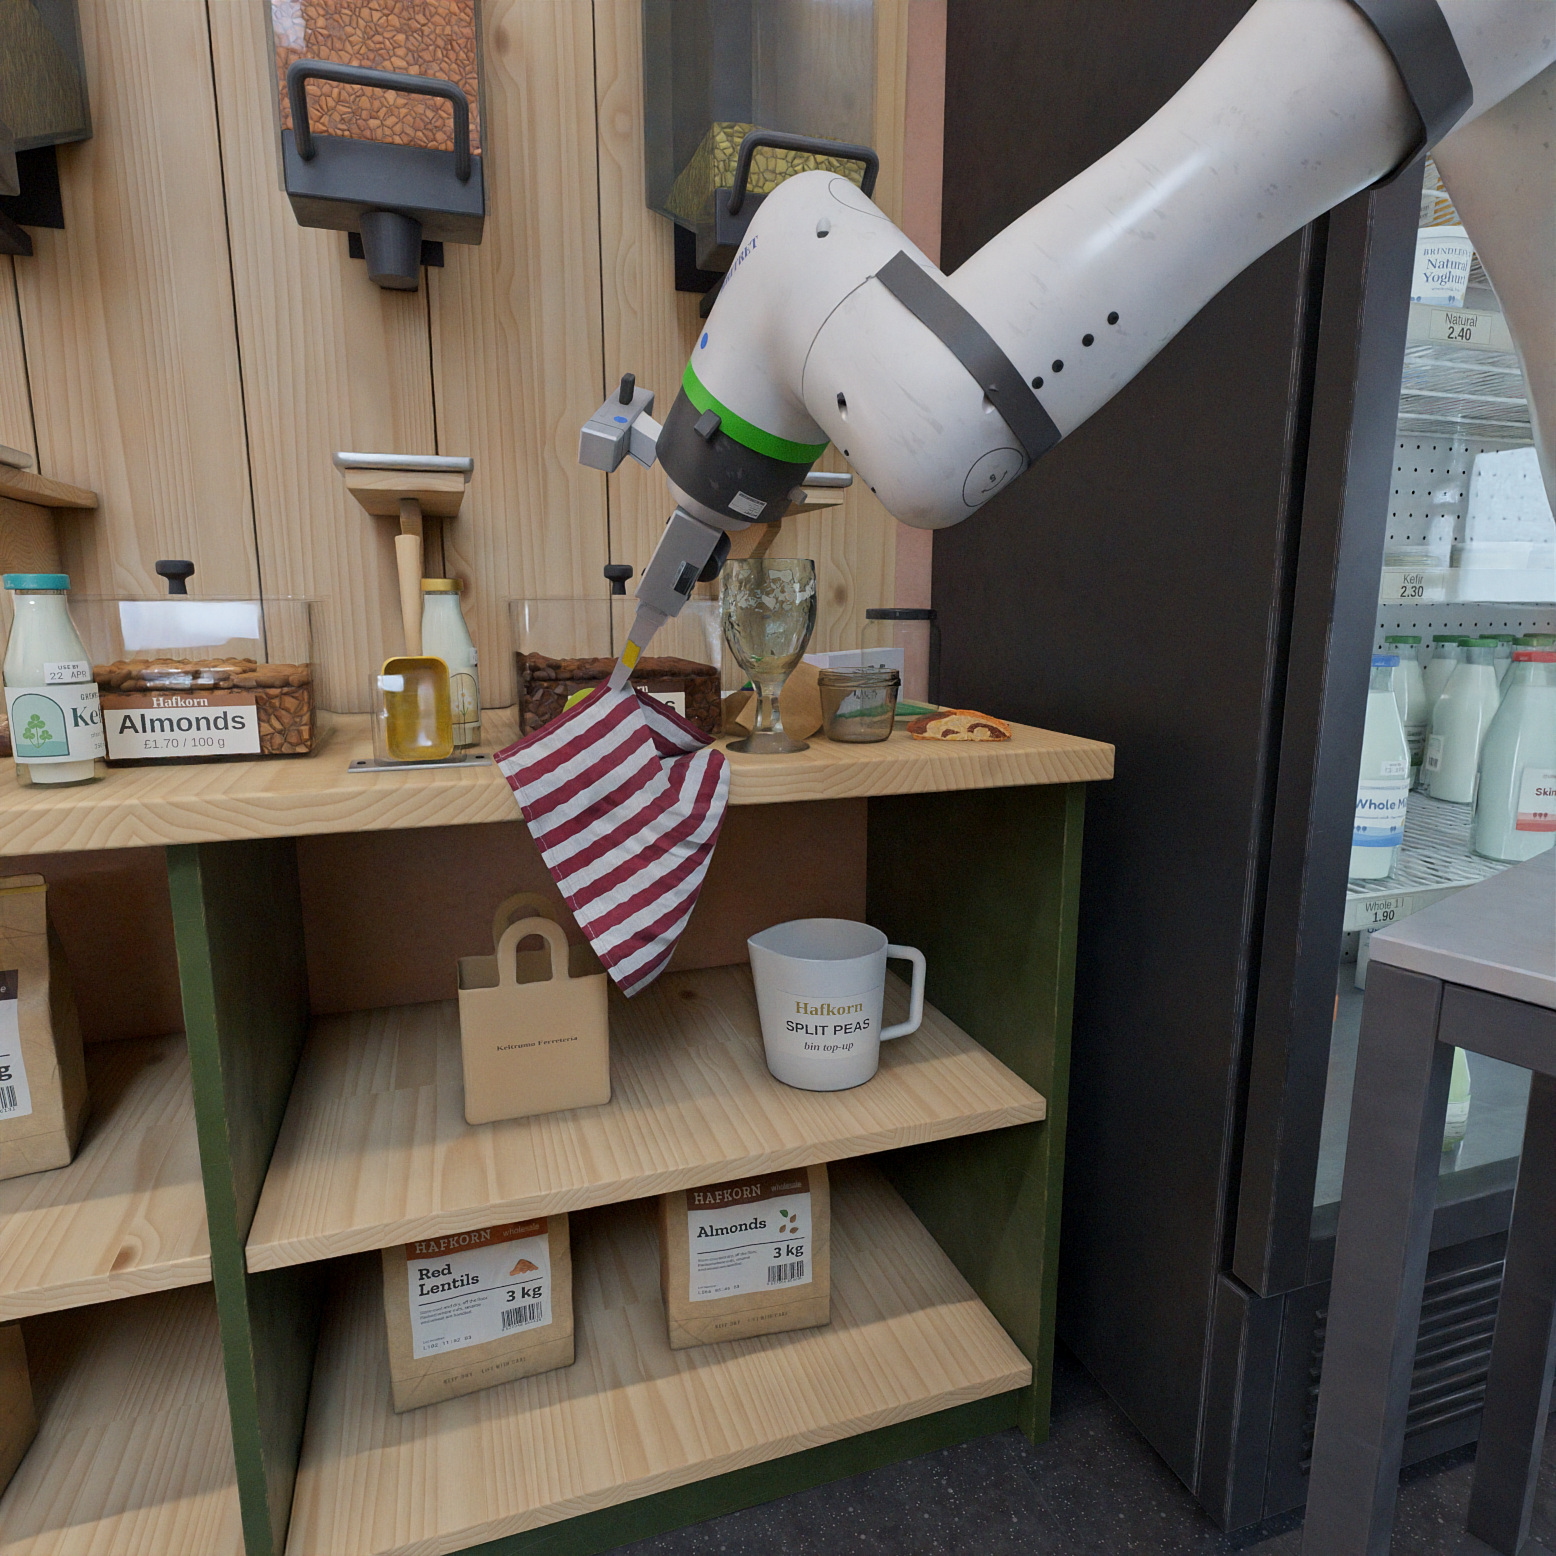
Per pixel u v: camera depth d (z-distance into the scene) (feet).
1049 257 1.573
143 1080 3.559
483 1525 3.015
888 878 4.589
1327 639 2.630
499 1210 2.859
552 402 3.954
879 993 3.510
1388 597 3.049
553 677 3.043
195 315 3.523
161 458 3.563
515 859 4.289
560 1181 2.949
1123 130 3.235
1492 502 5.415
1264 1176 2.945
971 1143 3.978
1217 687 2.984
